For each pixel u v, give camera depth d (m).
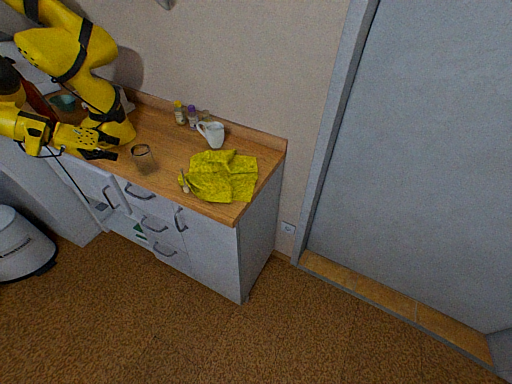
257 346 1.427
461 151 0.969
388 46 0.868
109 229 1.896
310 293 1.616
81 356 1.419
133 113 1.323
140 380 1.344
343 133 1.128
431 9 0.789
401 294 1.629
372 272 1.633
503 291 1.288
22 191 1.453
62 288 1.639
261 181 1.014
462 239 1.196
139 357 1.400
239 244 1.042
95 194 1.371
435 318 1.552
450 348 1.471
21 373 1.411
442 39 0.812
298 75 0.915
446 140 0.965
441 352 1.455
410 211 1.222
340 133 1.134
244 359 1.389
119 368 1.377
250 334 1.464
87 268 1.717
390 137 1.046
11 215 1.516
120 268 1.715
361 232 1.457
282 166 1.182
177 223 1.052
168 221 1.189
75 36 0.910
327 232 1.594
